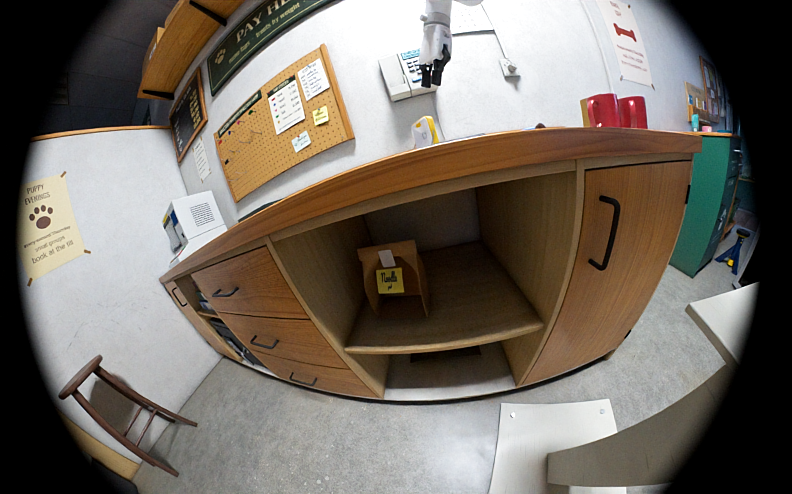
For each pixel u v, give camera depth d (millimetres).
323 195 209
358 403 613
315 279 380
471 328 361
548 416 301
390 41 455
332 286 441
